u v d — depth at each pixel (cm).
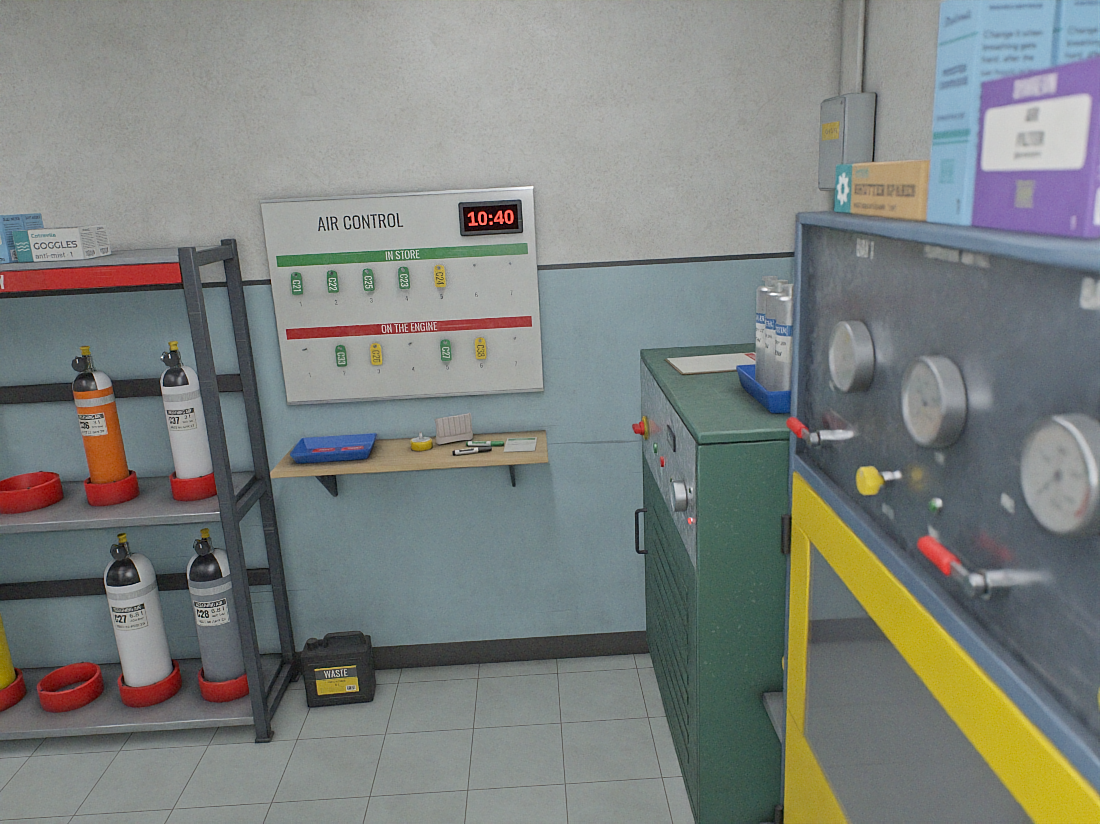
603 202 281.9
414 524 309.4
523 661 325.1
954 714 101.5
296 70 268.1
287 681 310.2
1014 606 91.1
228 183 276.3
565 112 274.1
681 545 224.3
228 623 288.3
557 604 319.7
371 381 292.8
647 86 272.9
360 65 268.4
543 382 297.1
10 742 291.7
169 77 267.4
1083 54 98.7
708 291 290.7
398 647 322.1
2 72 265.4
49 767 277.7
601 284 288.8
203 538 284.8
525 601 318.9
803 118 277.0
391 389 293.8
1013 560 90.7
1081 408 78.0
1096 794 76.2
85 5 261.3
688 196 282.3
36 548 306.9
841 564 137.4
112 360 290.0
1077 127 80.8
